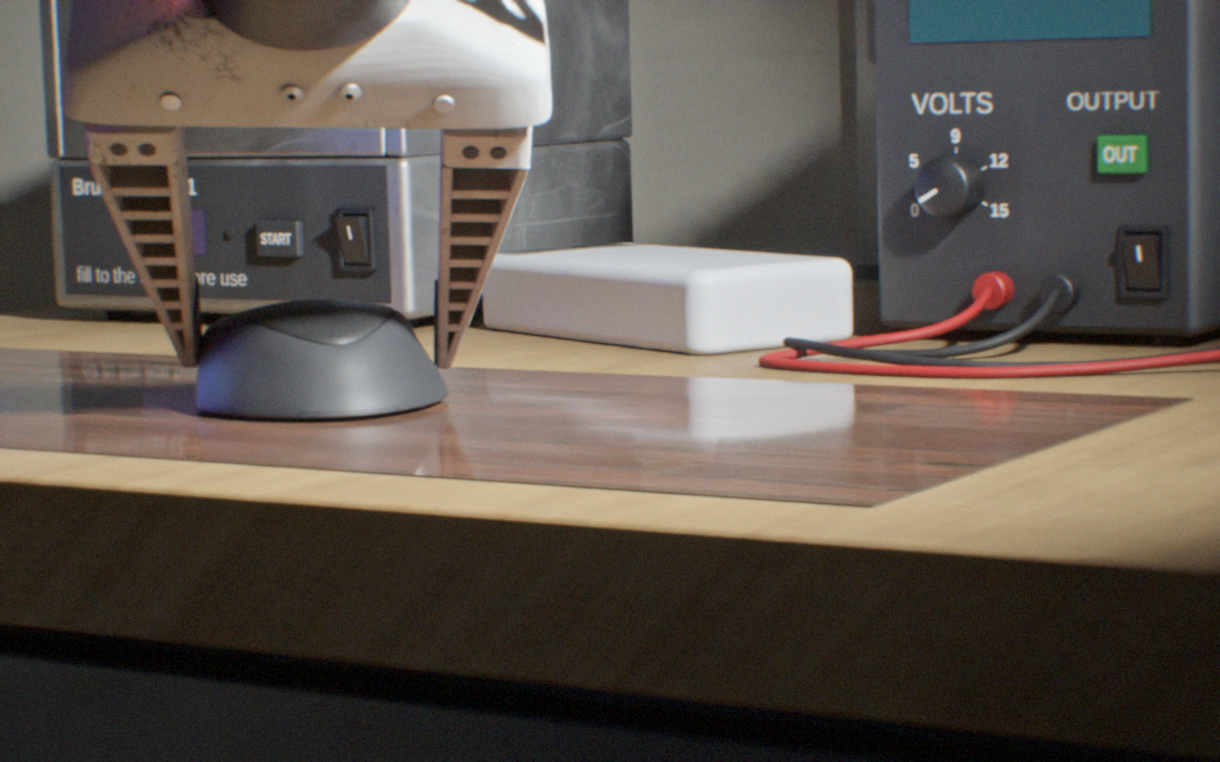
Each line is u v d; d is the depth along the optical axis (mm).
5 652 738
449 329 833
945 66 943
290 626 668
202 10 725
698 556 605
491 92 744
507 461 706
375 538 651
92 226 1113
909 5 947
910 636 580
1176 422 744
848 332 966
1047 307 912
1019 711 569
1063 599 561
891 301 964
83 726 725
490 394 844
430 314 1050
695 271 935
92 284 1117
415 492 664
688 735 628
